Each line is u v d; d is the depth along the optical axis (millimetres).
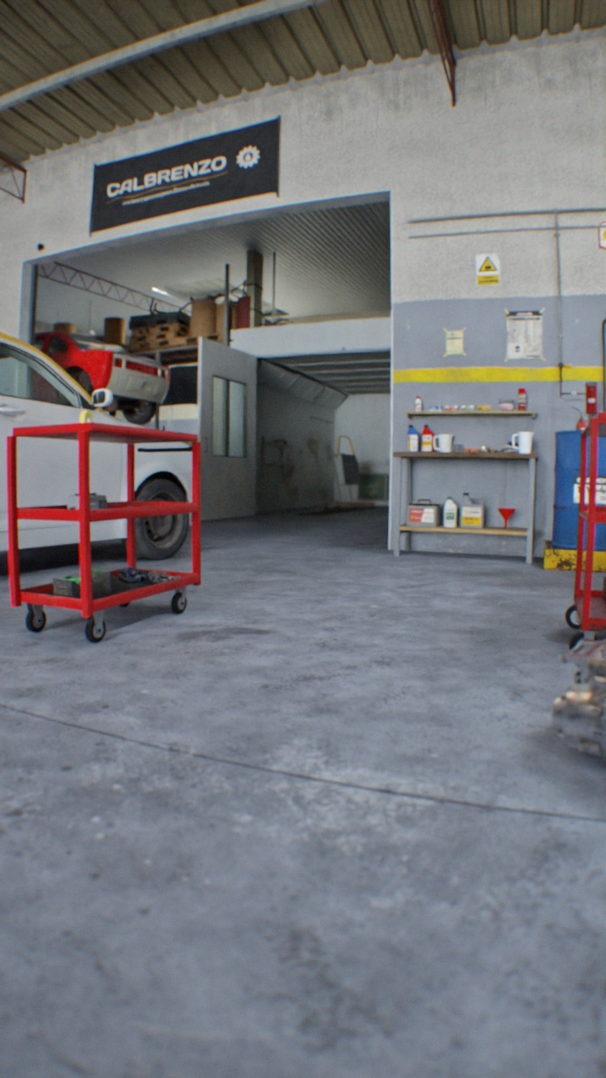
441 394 5270
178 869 926
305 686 1859
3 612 2741
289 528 7746
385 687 1852
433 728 1532
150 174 6106
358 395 14651
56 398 8231
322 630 2562
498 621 2726
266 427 11377
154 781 1227
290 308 14215
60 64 5052
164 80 5379
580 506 2539
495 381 5092
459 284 5118
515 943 746
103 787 1187
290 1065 564
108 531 4214
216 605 3036
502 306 5006
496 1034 597
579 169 4634
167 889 872
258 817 1101
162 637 2401
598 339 4747
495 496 5182
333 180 5426
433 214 5131
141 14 4476
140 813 1096
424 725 1552
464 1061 564
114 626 2556
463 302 5122
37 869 893
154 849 980
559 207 4735
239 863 951
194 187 5929
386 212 8325
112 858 944
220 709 1655
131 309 13888
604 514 1988
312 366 10946
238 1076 549
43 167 6686
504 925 785
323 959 730
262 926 796
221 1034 602
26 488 3556
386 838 1031
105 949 729
